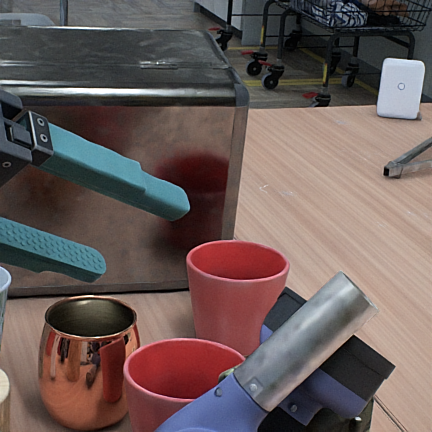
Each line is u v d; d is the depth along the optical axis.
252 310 1.074
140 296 1.220
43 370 0.946
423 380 1.089
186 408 0.675
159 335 1.137
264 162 1.694
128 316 0.987
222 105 1.128
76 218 1.155
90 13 6.443
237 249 1.150
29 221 1.144
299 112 1.975
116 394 0.945
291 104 4.884
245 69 5.294
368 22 4.658
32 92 1.077
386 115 1.976
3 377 0.792
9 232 0.534
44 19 4.391
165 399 0.843
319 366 0.685
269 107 4.812
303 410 0.708
